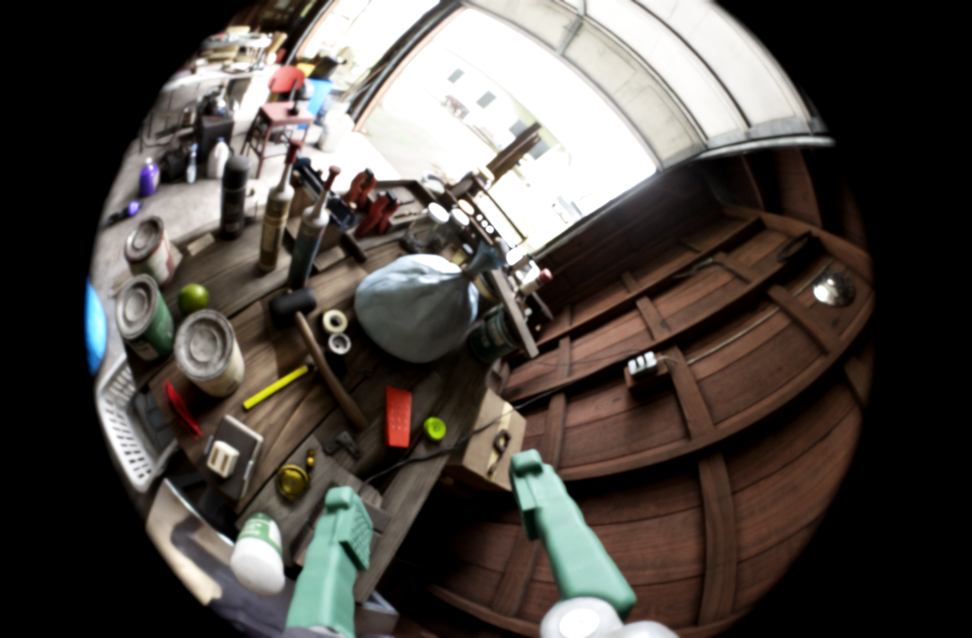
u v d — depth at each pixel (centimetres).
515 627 27.4
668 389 79.4
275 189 25.5
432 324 49.0
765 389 39.1
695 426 54.1
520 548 60.1
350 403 39.4
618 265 193.6
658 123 102.0
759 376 44.2
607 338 144.3
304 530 20.2
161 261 12.7
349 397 40.0
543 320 164.2
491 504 93.9
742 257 83.4
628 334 130.4
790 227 45.1
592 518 58.6
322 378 39.9
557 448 96.5
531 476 9.4
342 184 160.5
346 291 53.0
